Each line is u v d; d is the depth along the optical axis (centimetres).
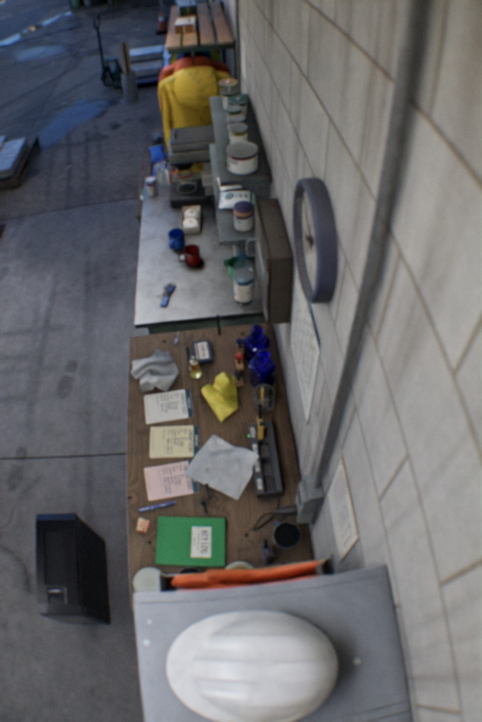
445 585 52.8
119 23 919.1
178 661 67.0
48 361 330.1
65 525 206.9
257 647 59.1
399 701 61.2
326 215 96.5
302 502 140.7
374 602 73.8
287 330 186.7
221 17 290.9
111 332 345.0
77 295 368.9
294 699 54.1
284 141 143.8
